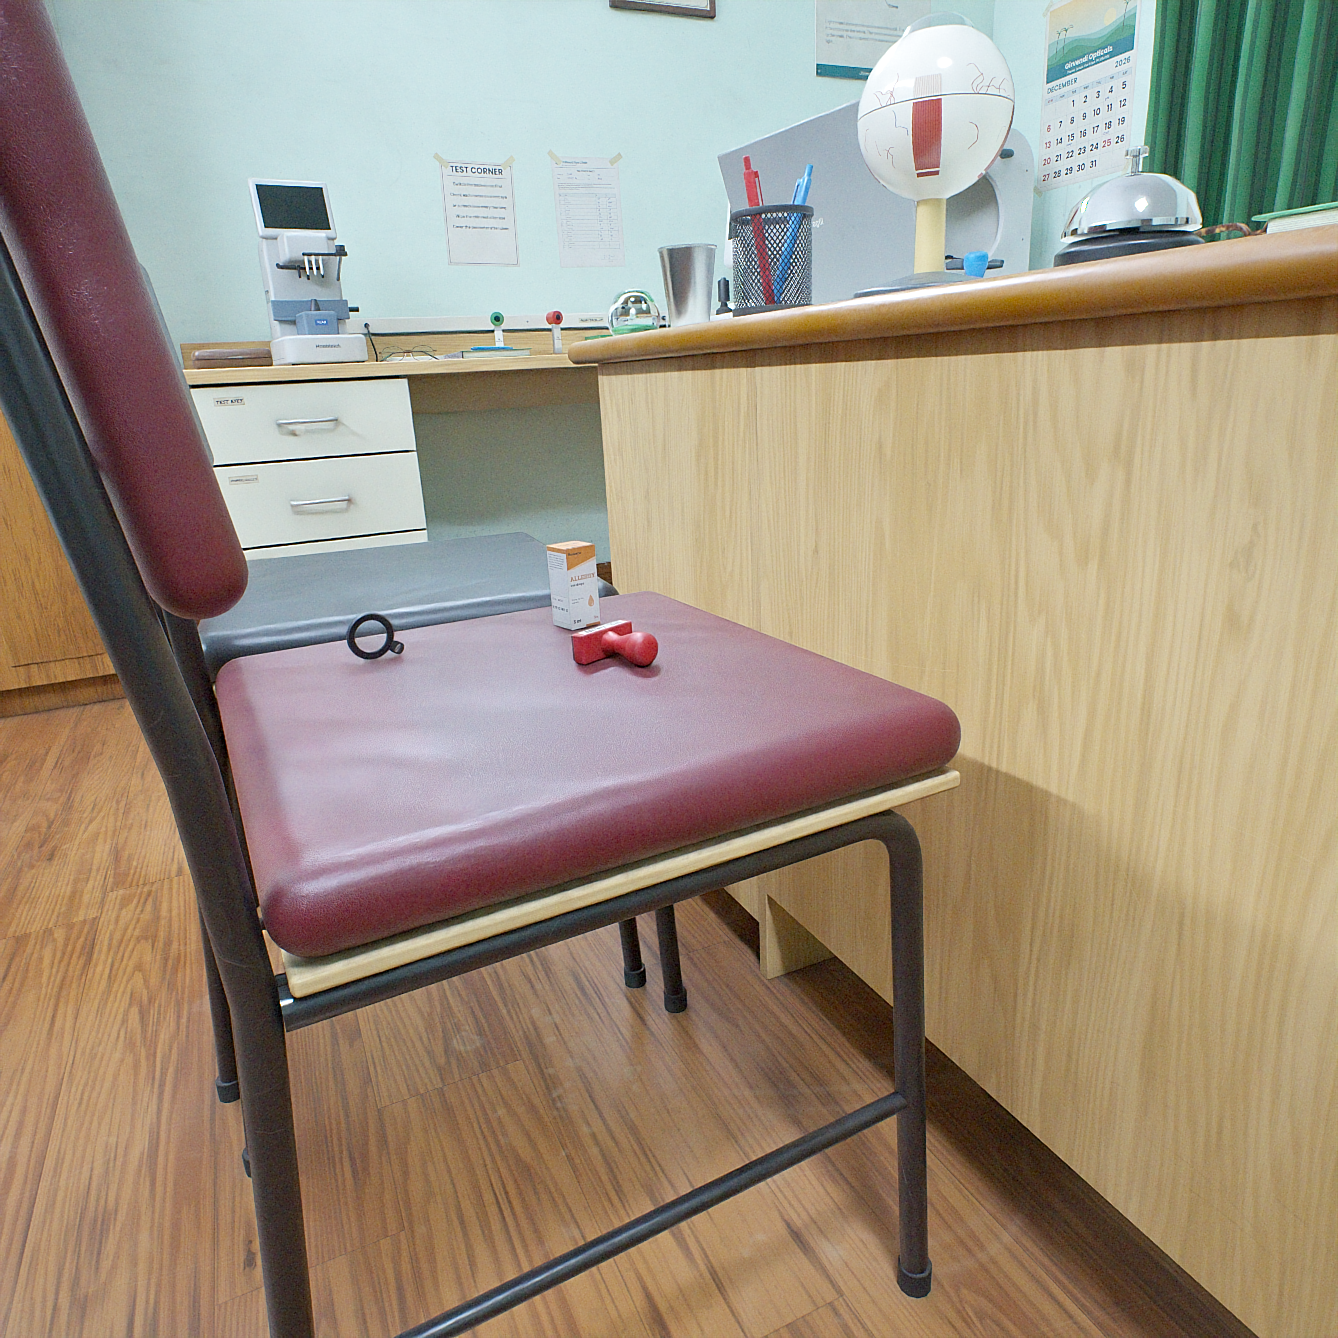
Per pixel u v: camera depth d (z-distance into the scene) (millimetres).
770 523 927
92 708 2247
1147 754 568
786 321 785
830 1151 868
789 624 927
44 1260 799
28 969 1215
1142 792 576
